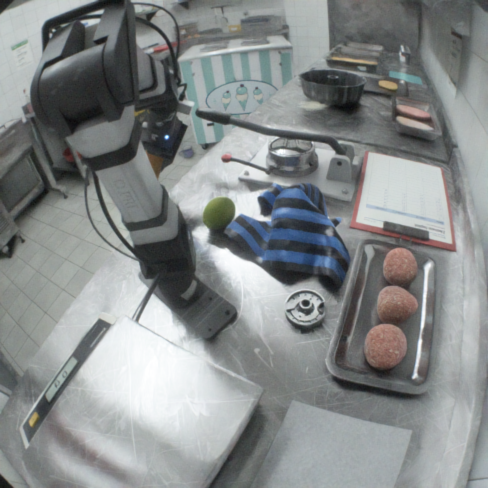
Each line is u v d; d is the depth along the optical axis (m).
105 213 0.342
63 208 2.329
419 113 0.913
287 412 0.348
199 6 3.379
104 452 0.250
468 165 0.601
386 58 1.704
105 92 0.200
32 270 1.825
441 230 0.534
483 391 0.262
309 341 0.421
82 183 2.582
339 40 2.119
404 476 0.257
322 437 0.317
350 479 0.269
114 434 0.268
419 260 0.481
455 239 0.517
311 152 0.663
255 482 0.283
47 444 0.247
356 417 0.331
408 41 1.837
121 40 0.193
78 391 0.305
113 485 0.221
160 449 0.257
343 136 0.834
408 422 0.310
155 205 0.341
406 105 0.986
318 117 0.943
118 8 0.195
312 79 1.100
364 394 0.352
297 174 0.678
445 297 0.434
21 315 1.540
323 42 3.233
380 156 0.738
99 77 0.188
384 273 0.459
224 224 0.579
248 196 0.670
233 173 0.742
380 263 0.498
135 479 0.230
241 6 3.212
